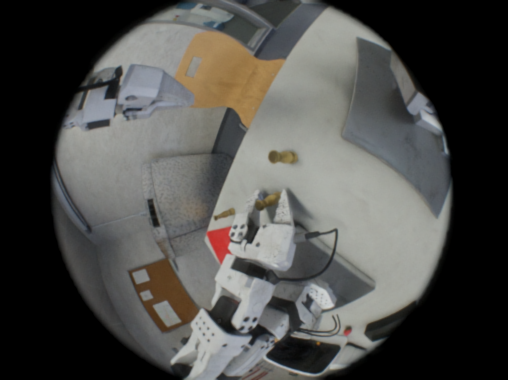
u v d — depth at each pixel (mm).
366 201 100
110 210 899
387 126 56
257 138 193
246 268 99
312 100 117
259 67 389
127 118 74
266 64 375
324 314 145
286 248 98
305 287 122
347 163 111
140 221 1473
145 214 1429
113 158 662
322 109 113
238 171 242
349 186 114
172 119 915
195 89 390
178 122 984
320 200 143
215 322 61
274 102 155
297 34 418
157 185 681
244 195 244
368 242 99
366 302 82
